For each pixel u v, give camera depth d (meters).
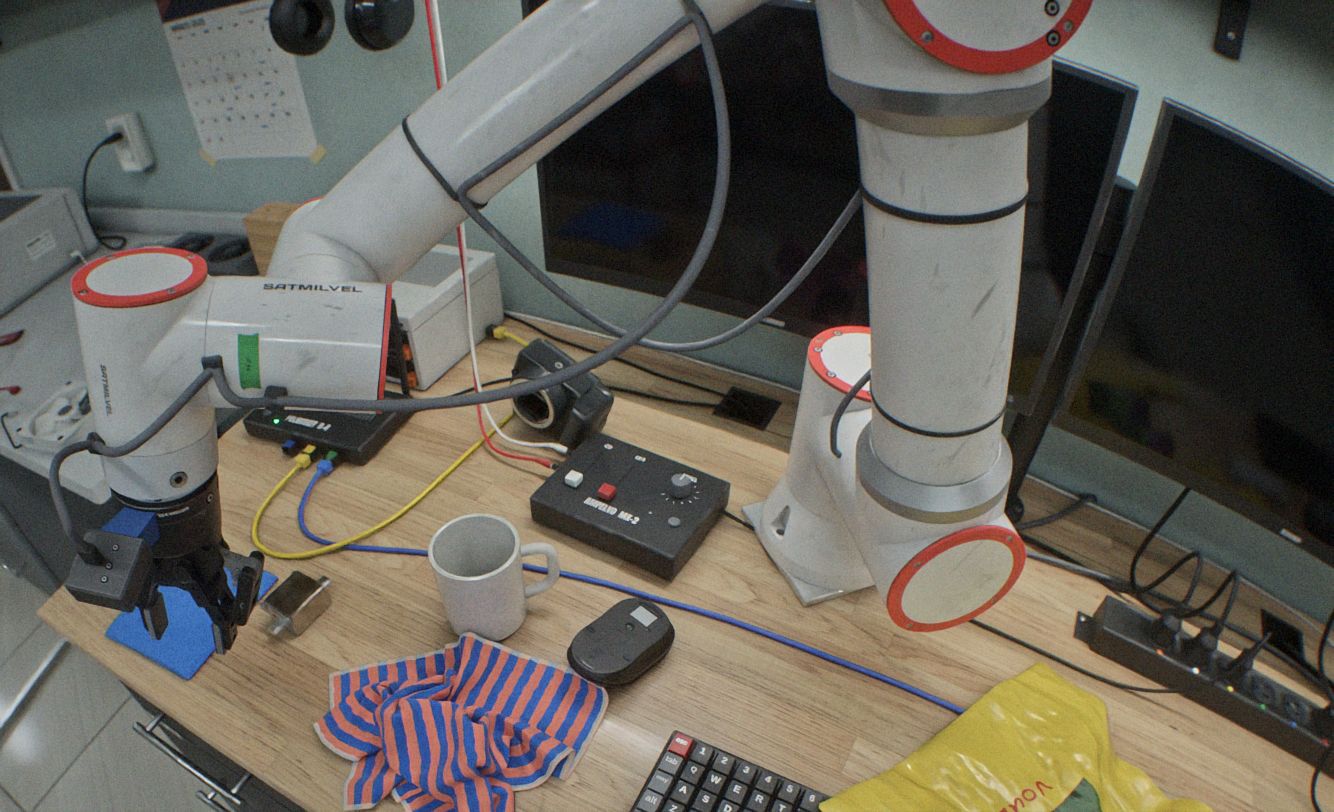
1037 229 0.494
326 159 1.044
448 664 0.725
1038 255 0.510
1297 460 0.465
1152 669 0.635
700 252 0.318
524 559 0.796
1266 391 0.449
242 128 1.063
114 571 0.431
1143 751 0.604
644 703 0.687
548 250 0.792
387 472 0.895
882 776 0.601
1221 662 0.605
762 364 0.951
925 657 0.686
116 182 1.323
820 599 0.727
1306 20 0.274
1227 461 0.516
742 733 0.661
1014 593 0.718
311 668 0.743
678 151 0.623
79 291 0.355
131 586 0.437
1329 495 0.459
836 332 0.621
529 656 0.725
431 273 0.949
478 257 0.964
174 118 1.108
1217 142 0.344
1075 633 0.682
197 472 0.462
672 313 0.967
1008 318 0.366
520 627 0.747
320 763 0.682
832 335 0.619
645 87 0.587
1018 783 0.584
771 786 0.595
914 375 0.409
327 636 0.763
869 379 0.502
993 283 0.342
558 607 0.757
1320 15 0.259
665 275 0.741
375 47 0.595
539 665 0.718
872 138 0.310
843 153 0.543
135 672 0.763
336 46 0.865
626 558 0.771
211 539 0.515
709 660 0.706
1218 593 0.609
